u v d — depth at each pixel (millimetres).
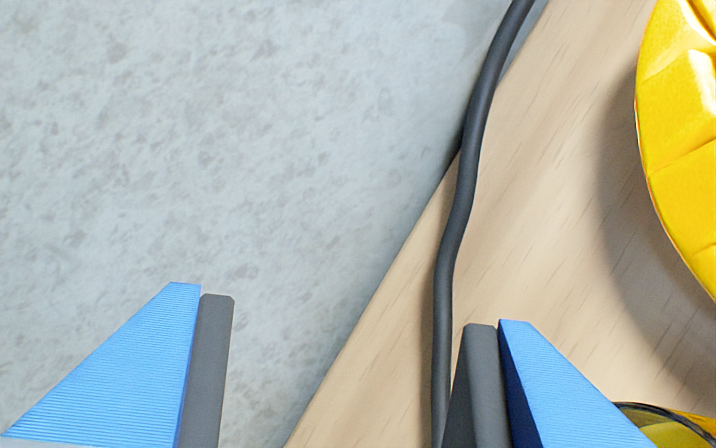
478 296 562
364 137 555
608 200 536
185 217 528
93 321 529
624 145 535
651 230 525
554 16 559
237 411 590
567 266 542
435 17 545
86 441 81
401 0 532
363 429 583
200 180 524
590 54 548
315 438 596
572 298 539
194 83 502
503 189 562
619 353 525
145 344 95
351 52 532
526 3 550
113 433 82
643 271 524
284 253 562
